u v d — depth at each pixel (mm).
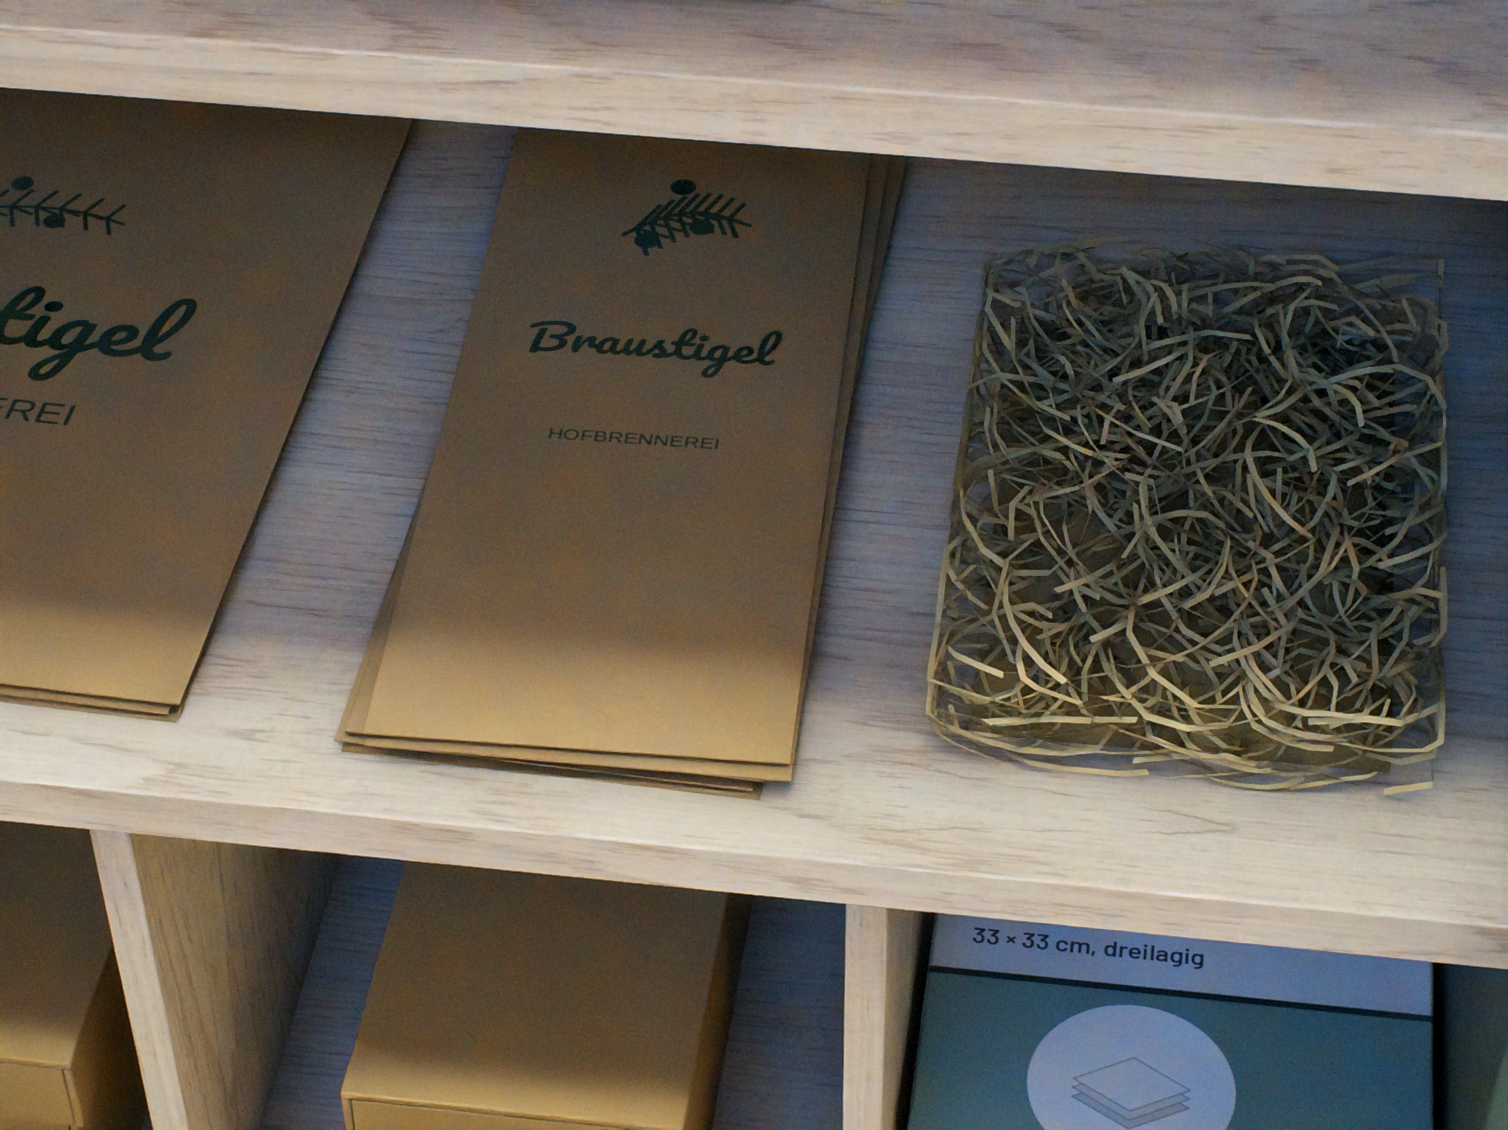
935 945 1173
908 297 1125
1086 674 966
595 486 1043
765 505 1037
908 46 782
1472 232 1146
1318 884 944
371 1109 1086
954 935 1176
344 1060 1218
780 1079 1210
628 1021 1101
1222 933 950
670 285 1111
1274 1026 1146
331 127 1183
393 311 1123
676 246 1125
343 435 1080
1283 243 1143
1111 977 1162
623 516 1034
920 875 951
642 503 1038
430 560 1022
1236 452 1037
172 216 1148
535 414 1067
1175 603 970
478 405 1071
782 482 1044
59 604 1017
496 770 977
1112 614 990
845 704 994
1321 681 976
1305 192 1163
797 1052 1219
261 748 984
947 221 1154
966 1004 1154
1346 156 765
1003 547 1008
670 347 1089
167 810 976
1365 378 1032
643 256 1122
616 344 1090
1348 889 942
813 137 782
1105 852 953
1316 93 768
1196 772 974
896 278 1132
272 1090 1209
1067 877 946
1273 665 966
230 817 974
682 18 791
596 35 787
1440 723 948
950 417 1083
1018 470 1046
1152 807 964
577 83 781
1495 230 1147
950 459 1069
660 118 784
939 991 1158
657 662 990
